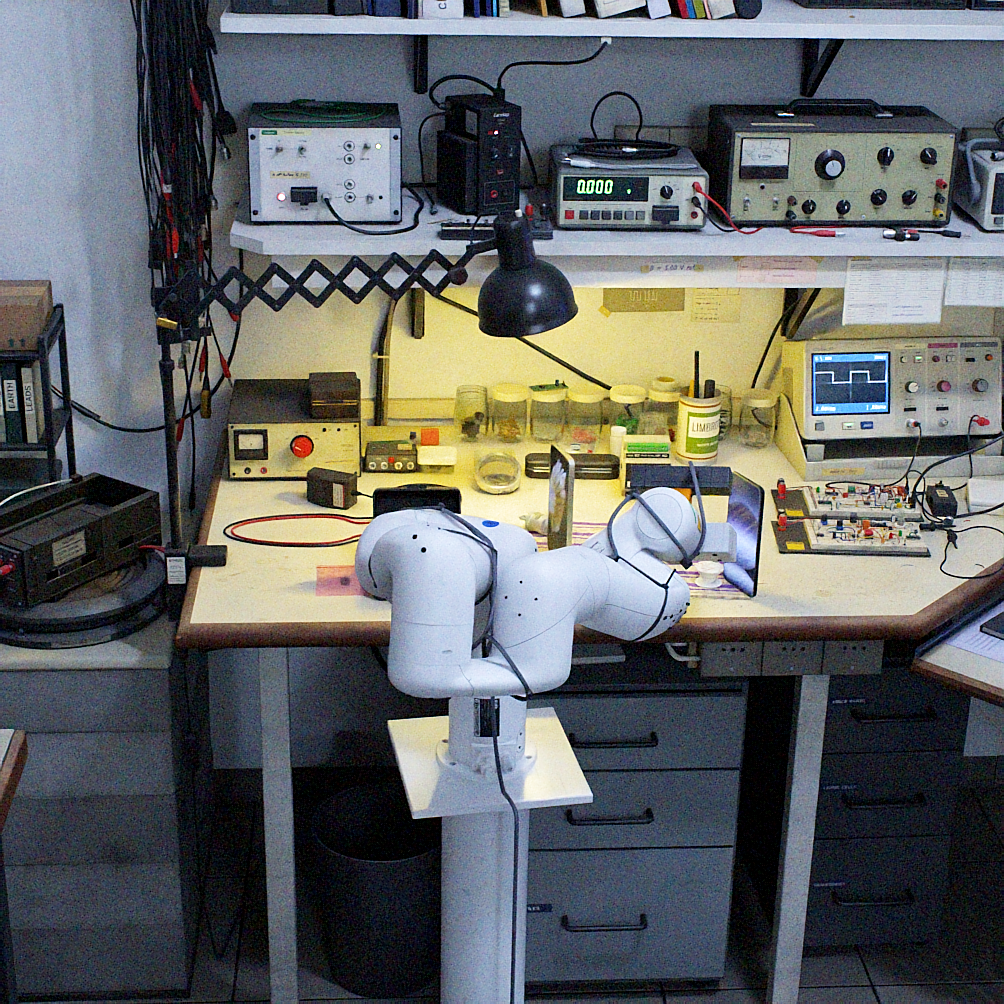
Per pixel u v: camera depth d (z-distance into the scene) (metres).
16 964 2.794
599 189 2.638
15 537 2.595
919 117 2.736
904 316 2.706
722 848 2.740
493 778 2.161
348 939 2.806
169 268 2.795
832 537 2.637
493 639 1.876
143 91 2.744
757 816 3.124
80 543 2.649
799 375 2.899
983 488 2.795
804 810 2.642
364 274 2.469
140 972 2.814
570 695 2.633
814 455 2.887
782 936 2.725
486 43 2.864
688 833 2.725
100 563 2.694
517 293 2.487
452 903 2.294
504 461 2.834
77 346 3.012
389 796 2.923
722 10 2.551
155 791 2.694
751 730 3.159
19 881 2.739
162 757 2.673
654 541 2.104
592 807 2.697
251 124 2.612
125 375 3.036
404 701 3.308
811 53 2.886
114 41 2.827
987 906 3.102
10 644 2.624
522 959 2.348
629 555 2.108
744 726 2.679
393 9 2.520
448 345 3.052
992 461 2.899
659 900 2.768
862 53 2.907
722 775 2.689
